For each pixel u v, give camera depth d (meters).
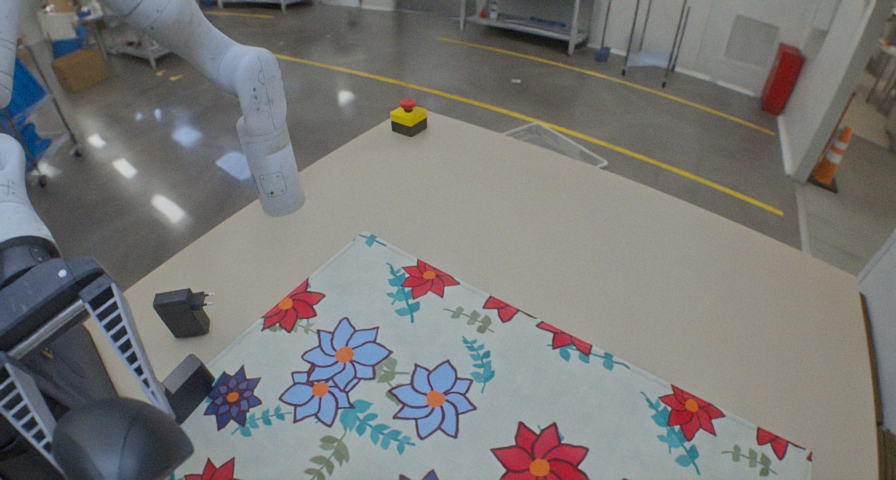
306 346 0.574
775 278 0.652
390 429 0.483
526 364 0.551
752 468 0.412
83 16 4.897
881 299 0.980
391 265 0.694
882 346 0.891
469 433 0.479
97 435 0.154
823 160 2.319
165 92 3.667
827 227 2.011
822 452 0.410
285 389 0.521
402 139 1.016
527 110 3.019
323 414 0.496
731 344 0.555
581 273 0.676
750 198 2.217
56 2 7.504
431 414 0.499
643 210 0.803
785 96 3.078
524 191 0.849
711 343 0.559
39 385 0.311
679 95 3.407
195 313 0.552
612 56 4.172
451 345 0.577
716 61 3.670
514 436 0.474
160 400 0.225
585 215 0.790
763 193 2.262
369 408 0.504
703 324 0.587
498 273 0.680
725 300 0.620
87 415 0.164
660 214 0.793
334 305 0.631
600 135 2.745
